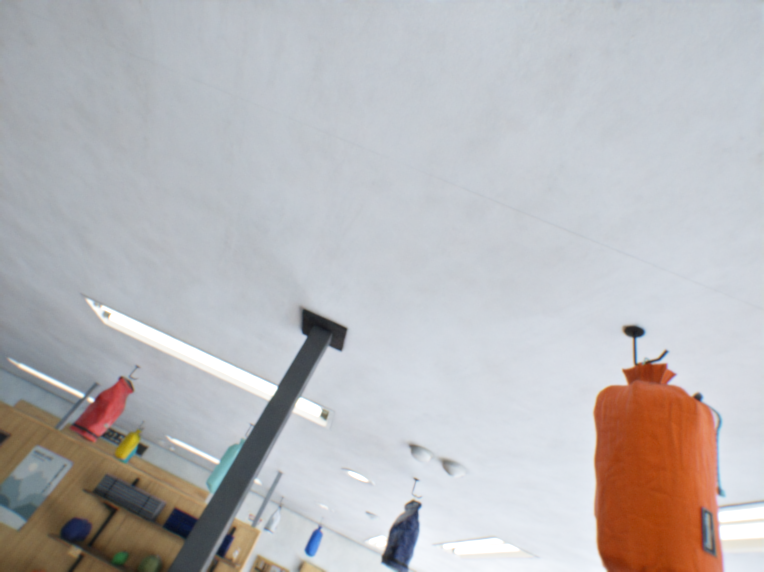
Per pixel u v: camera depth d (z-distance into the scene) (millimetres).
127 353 2322
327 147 675
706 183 496
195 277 1237
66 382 4424
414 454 1622
